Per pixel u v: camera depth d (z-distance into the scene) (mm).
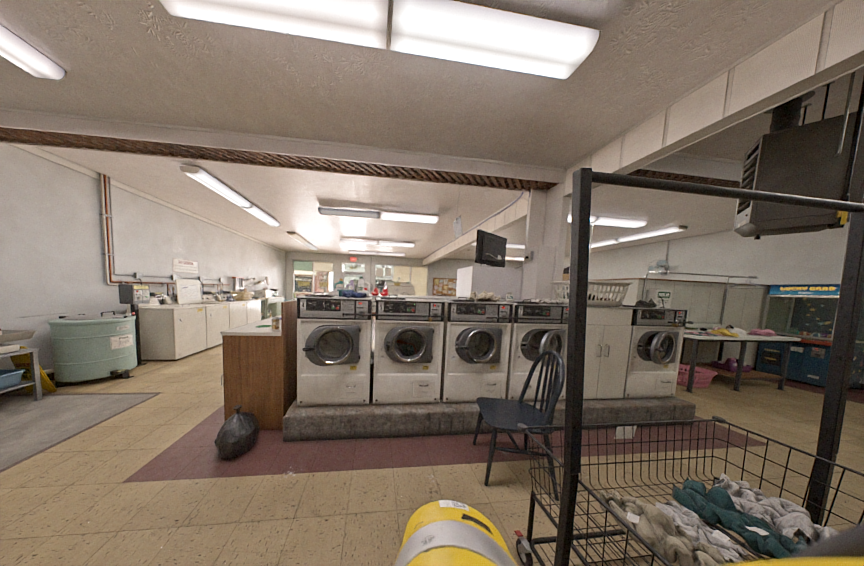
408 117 1903
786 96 1252
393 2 1070
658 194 3302
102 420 1964
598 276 7580
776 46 1223
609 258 7240
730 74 1387
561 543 761
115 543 1053
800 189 1609
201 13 1115
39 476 1386
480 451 1781
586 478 1555
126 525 1134
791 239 4060
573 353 699
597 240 6130
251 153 2295
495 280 2906
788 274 4081
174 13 1120
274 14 1111
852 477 1649
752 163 1820
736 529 813
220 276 5611
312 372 1917
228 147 2173
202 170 2828
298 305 1839
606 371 2256
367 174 2638
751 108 1340
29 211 2463
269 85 1639
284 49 1383
